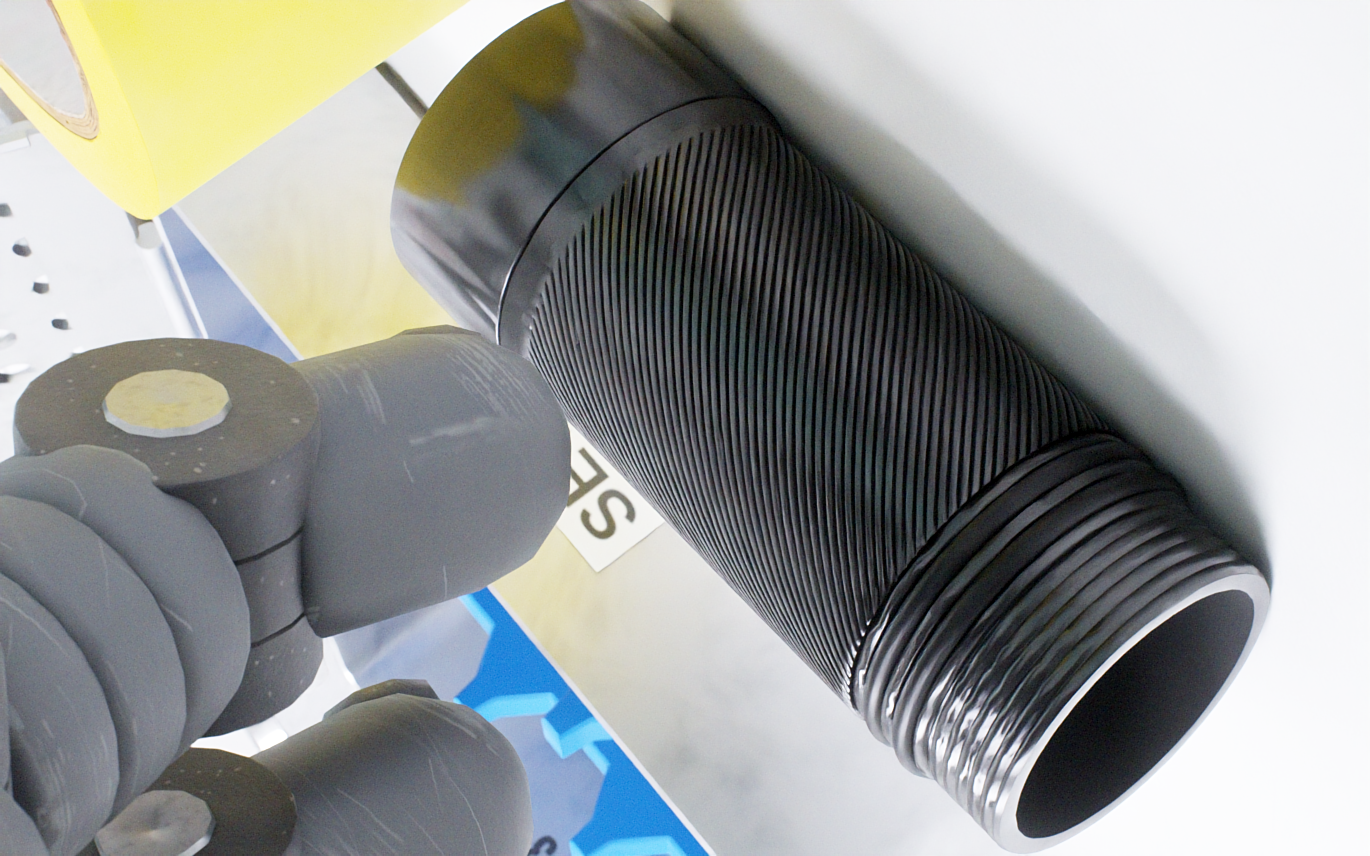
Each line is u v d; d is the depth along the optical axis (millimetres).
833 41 222
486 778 193
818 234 224
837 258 222
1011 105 201
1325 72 162
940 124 214
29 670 154
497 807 193
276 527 174
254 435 174
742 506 218
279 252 336
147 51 221
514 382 187
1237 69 170
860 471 211
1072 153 197
